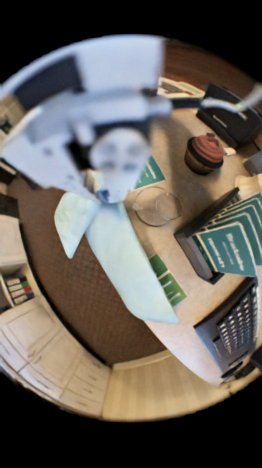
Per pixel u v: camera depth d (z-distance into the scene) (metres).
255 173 0.129
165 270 0.140
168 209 0.150
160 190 0.153
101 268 0.887
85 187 0.076
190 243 0.110
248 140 0.122
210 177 0.153
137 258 0.104
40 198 0.996
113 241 0.114
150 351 0.752
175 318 0.088
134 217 0.150
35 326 0.457
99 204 0.117
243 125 0.085
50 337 0.496
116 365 0.693
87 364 0.512
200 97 0.164
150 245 0.145
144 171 0.157
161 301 0.095
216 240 0.084
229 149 0.150
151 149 0.163
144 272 0.101
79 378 0.299
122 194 0.092
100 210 0.121
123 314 0.830
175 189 0.152
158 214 0.148
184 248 0.129
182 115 0.176
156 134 0.167
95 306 0.847
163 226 0.147
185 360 0.112
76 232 0.133
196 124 0.171
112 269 0.131
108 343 0.786
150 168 0.157
